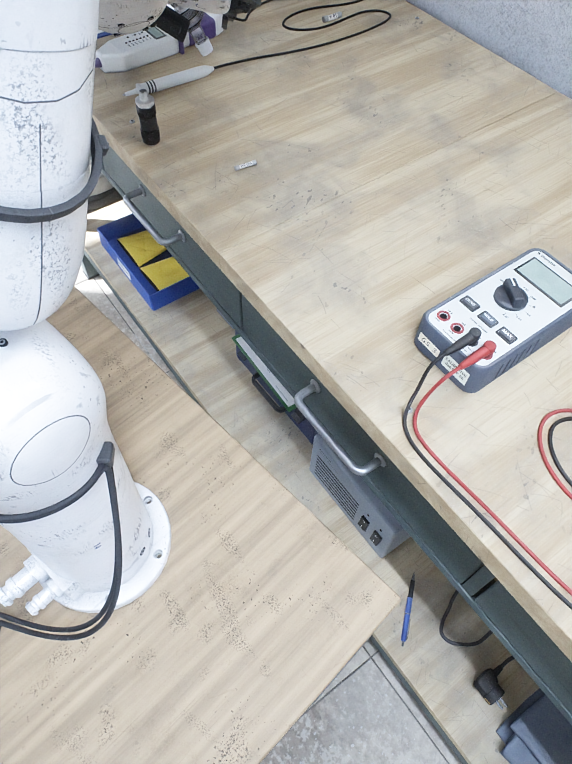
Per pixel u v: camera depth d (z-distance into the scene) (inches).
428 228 29.55
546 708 39.26
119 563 15.41
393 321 26.16
